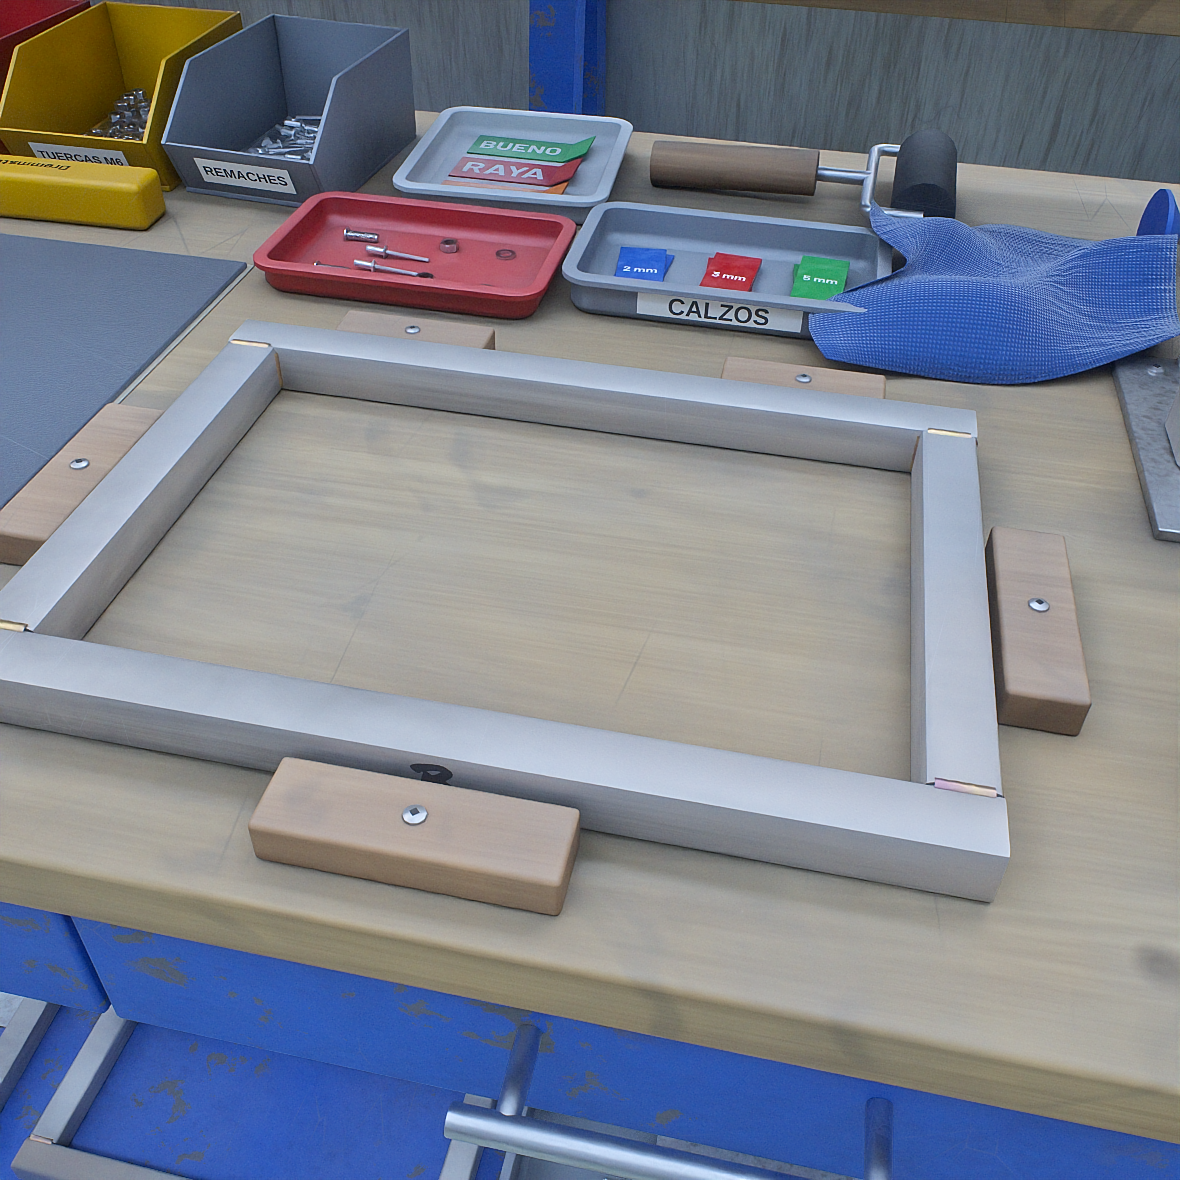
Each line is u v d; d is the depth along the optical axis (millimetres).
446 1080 473
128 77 873
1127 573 491
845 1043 339
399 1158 967
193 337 625
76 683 394
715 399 542
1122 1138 397
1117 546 505
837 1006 337
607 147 841
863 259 698
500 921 356
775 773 371
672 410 547
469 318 648
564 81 1013
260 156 722
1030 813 393
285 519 506
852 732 419
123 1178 926
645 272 679
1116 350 613
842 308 614
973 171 833
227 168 739
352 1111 996
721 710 426
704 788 365
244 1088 1009
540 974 349
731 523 511
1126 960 351
